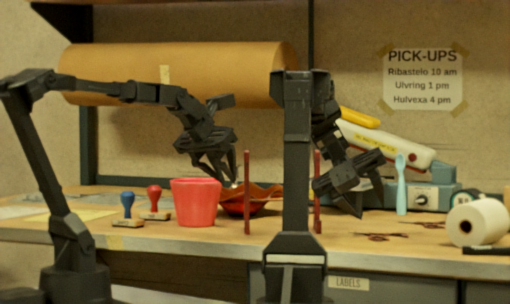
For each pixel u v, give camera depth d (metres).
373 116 2.898
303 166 1.818
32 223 2.502
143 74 2.886
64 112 3.300
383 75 2.877
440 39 2.809
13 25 3.355
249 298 2.280
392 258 2.104
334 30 2.927
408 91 2.852
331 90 1.891
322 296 1.808
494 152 2.772
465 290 2.089
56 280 2.047
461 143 2.805
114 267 3.264
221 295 3.122
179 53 2.861
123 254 3.248
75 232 2.046
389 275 2.131
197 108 2.232
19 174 3.384
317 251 1.798
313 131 2.130
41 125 3.338
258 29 3.018
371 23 2.883
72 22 3.151
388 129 2.883
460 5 2.782
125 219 2.429
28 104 1.990
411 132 2.858
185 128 2.257
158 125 3.169
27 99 1.984
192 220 2.421
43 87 1.991
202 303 2.190
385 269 2.111
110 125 3.236
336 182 2.121
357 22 2.899
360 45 2.899
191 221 2.421
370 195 2.690
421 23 2.827
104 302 2.075
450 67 2.802
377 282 2.143
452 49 2.797
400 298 2.125
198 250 2.277
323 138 2.182
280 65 2.779
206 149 2.258
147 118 3.183
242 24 3.037
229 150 2.278
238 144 3.067
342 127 2.717
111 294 2.122
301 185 1.816
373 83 2.892
